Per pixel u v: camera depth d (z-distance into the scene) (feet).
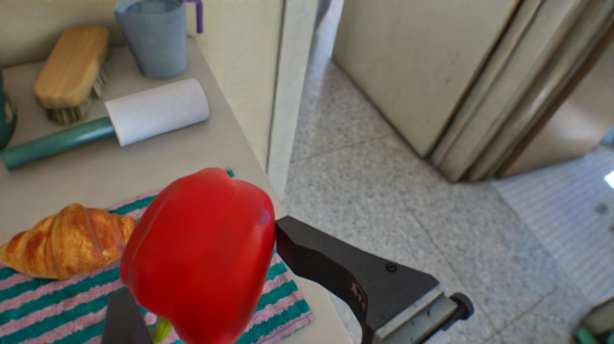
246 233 0.559
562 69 3.870
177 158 1.272
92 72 1.293
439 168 5.490
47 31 1.418
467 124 4.794
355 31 6.074
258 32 1.946
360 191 4.983
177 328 0.530
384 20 5.391
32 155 1.063
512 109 4.431
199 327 0.517
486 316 4.125
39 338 0.825
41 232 0.888
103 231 0.924
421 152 5.549
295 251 0.598
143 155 1.255
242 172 1.284
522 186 5.626
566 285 4.582
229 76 2.082
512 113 4.484
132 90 1.448
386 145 5.657
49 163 1.163
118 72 1.503
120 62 1.547
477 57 4.208
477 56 4.204
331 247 0.582
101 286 0.940
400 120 5.754
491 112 4.406
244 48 1.984
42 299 0.885
